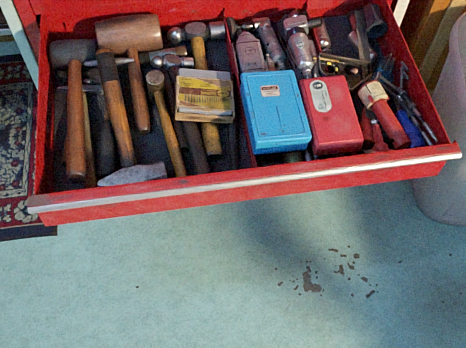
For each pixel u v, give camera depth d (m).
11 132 1.672
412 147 1.087
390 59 1.243
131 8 1.218
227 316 1.397
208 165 1.067
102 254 1.477
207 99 1.108
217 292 1.430
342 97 1.101
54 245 1.487
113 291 1.423
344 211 1.568
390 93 1.191
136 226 1.524
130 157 1.054
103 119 1.150
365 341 1.374
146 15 1.200
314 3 1.293
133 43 1.188
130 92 1.190
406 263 1.489
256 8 1.278
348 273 1.469
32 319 1.379
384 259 1.493
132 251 1.484
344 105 1.090
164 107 1.117
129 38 1.181
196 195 1.022
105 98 1.109
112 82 1.116
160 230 1.520
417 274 1.473
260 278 1.454
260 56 1.189
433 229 1.546
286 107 1.073
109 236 1.506
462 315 1.416
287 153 1.078
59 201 0.931
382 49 1.281
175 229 1.523
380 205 1.582
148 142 1.122
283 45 1.278
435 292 1.447
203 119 1.108
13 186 1.572
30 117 1.704
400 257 1.497
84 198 0.935
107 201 0.941
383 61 1.190
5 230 1.498
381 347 1.367
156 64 1.172
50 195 0.937
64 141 1.119
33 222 1.514
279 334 1.377
